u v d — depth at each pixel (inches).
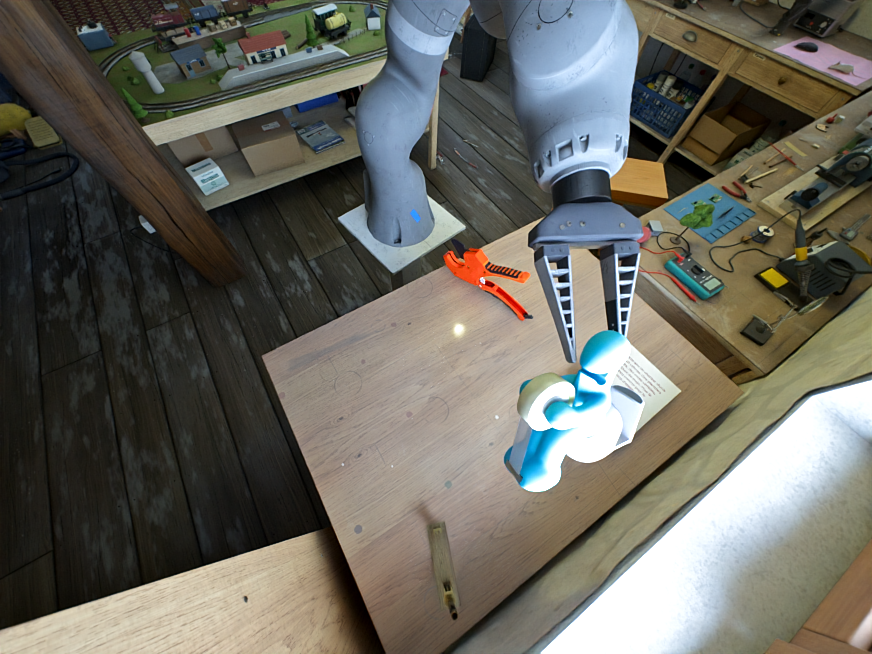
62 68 39.71
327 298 75.80
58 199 89.81
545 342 33.64
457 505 26.56
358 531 25.62
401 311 35.18
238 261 75.47
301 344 33.18
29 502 55.44
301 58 63.28
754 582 19.63
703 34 77.32
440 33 23.63
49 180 91.50
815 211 45.12
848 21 73.45
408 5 22.33
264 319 72.80
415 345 33.29
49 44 37.93
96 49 67.14
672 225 44.48
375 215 41.13
